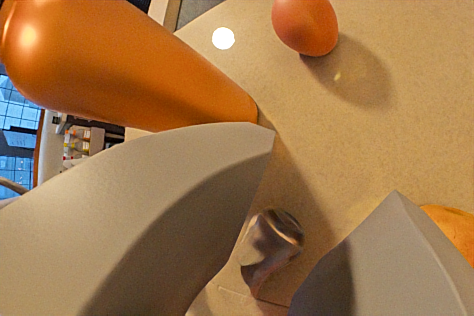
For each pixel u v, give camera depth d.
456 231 0.059
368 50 0.132
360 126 0.136
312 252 0.148
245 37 0.206
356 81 0.138
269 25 0.189
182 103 0.101
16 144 2.565
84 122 1.205
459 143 0.091
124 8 0.058
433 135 0.103
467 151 0.087
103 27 0.051
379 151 0.126
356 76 0.138
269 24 0.189
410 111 0.113
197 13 0.426
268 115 0.182
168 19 0.344
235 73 0.208
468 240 0.053
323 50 0.129
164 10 0.338
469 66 0.084
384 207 0.051
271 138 0.051
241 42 0.208
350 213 0.135
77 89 0.056
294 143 0.166
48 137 1.240
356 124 0.137
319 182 0.151
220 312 0.193
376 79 0.129
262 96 0.187
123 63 0.064
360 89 0.136
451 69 0.093
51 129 1.264
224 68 0.218
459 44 0.087
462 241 0.055
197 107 0.111
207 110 0.119
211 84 0.115
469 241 0.053
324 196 0.148
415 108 0.111
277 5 0.125
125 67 0.065
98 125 1.318
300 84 0.166
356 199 0.133
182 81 0.093
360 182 0.133
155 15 0.361
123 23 0.058
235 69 0.209
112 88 0.067
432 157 0.103
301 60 0.166
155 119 0.097
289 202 0.164
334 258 0.064
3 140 3.365
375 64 0.129
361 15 0.134
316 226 0.149
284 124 0.172
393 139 0.121
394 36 0.119
